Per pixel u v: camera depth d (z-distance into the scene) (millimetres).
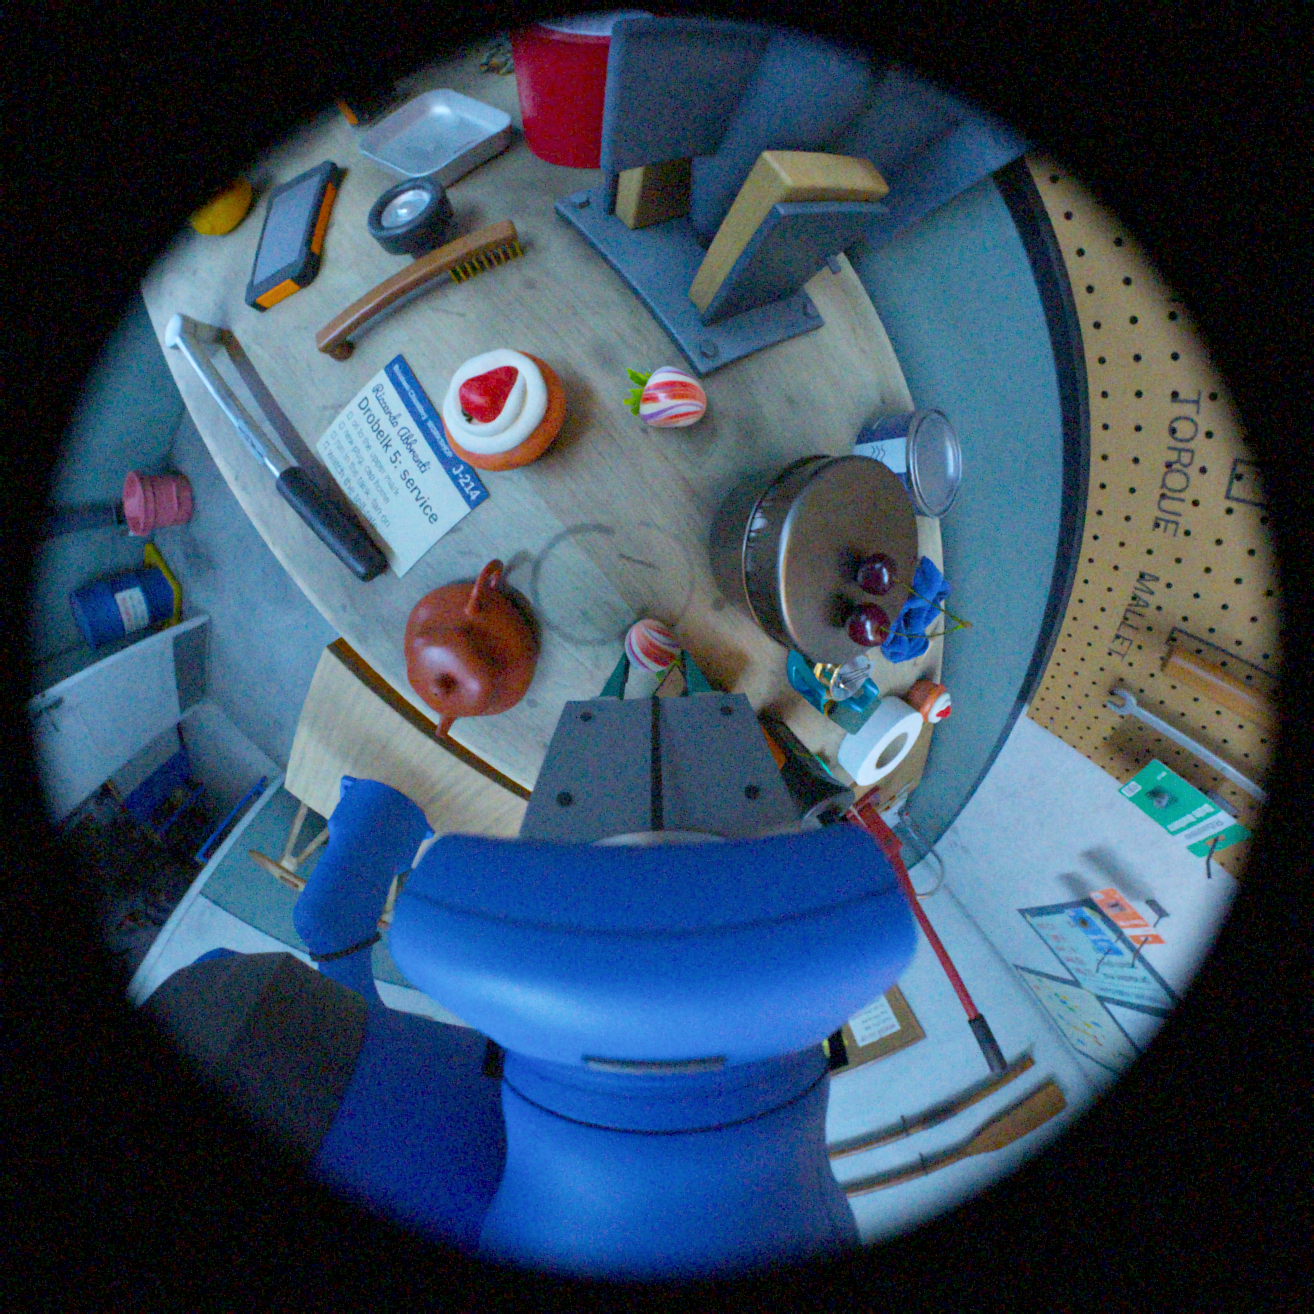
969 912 569
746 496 167
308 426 99
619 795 100
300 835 950
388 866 237
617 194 60
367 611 178
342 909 147
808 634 153
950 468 158
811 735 359
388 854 246
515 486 173
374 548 153
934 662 377
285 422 88
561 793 99
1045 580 153
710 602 242
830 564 137
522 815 371
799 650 159
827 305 134
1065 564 122
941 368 134
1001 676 269
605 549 207
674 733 129
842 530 129
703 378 161
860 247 91
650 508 200
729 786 101
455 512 167
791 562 132
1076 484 79
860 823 505
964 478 195
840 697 254
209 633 578
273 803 880
